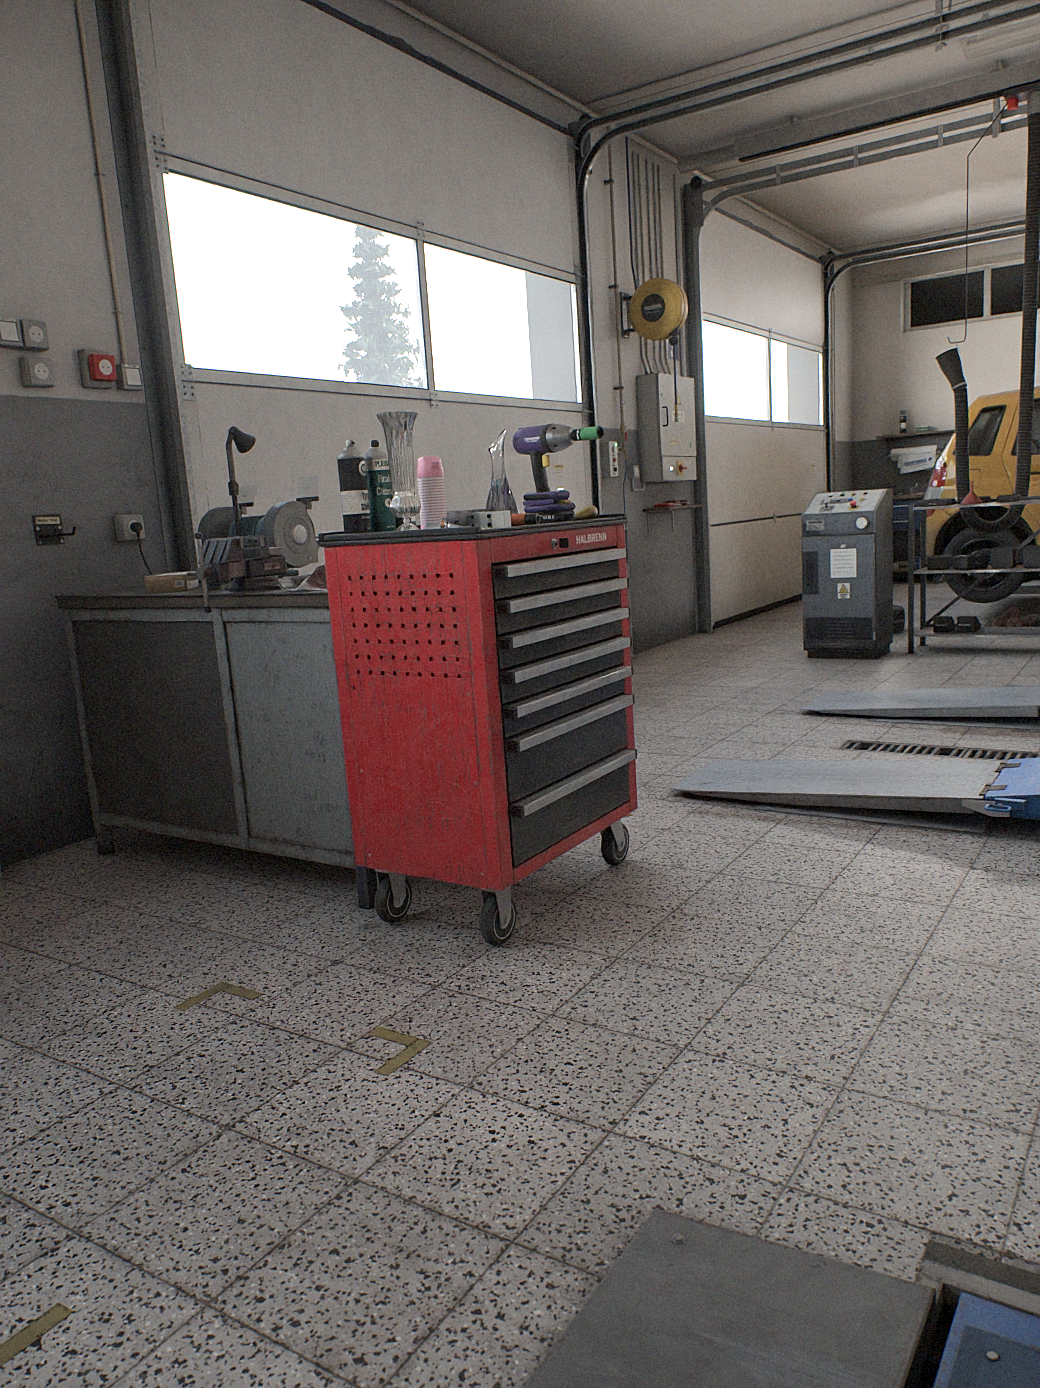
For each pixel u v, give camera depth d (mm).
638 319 6597
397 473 2381
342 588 2490
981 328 10301
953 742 4123
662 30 5271
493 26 5101
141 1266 1487
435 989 2289
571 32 5224
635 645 7073
